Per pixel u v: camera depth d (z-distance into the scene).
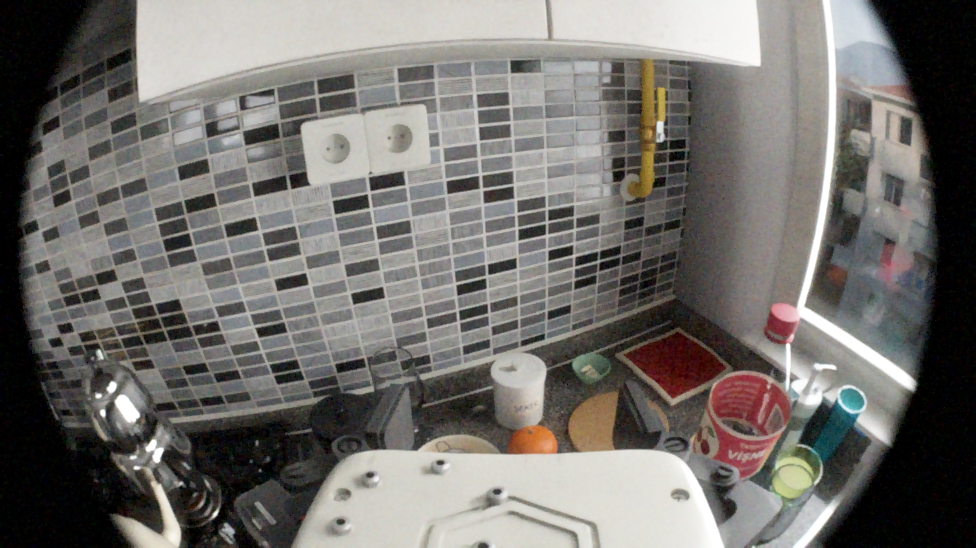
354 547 0.068
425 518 0.078
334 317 0.645
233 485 0.491
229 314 0.576
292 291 0.605
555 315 0.805
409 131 0.557
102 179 0.423
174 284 0.525
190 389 0.585
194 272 0.534
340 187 0.581
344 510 0.080
